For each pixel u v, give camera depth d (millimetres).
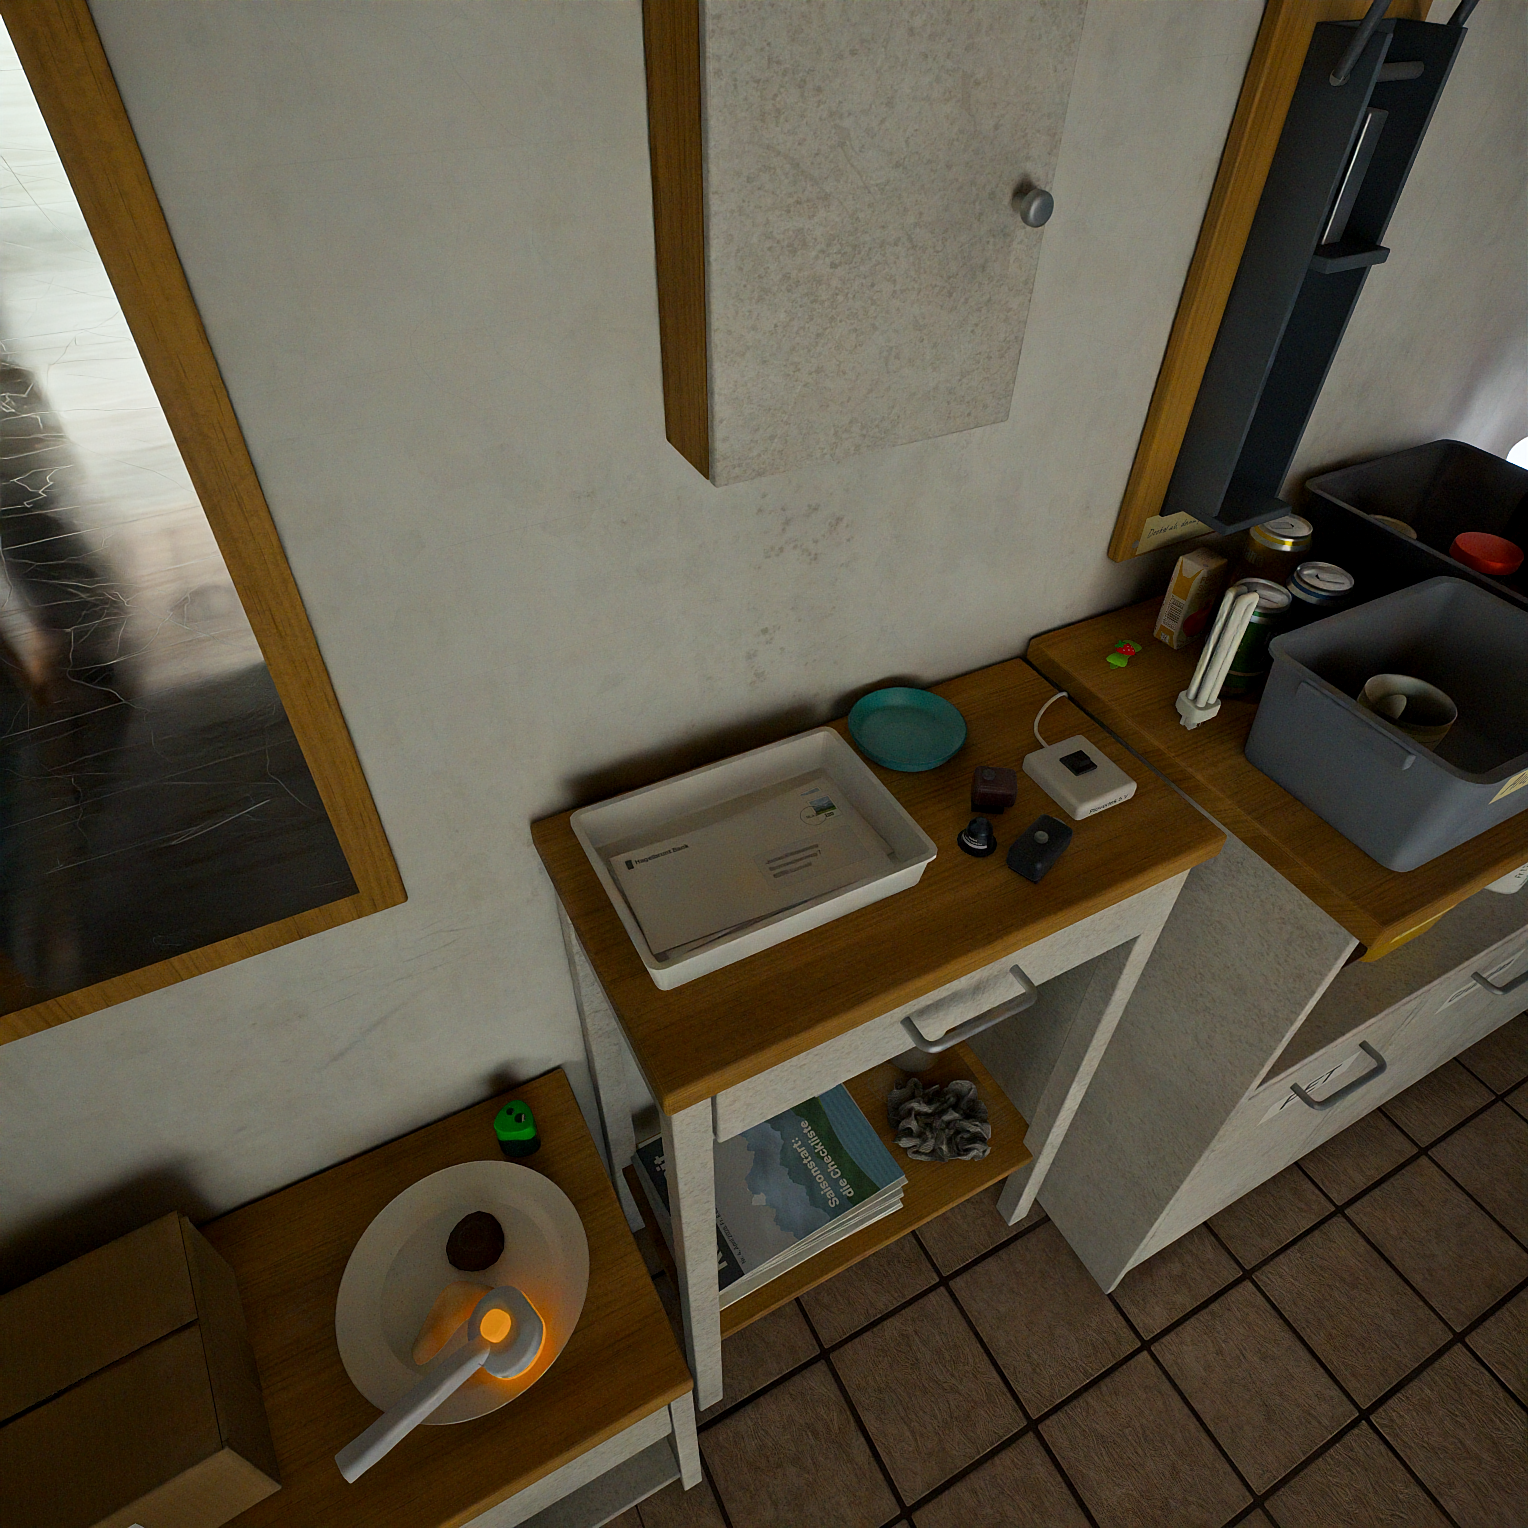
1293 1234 1522
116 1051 861
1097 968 1106
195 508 598
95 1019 829
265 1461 868
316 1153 1084
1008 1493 1275
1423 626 1011
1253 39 781
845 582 934
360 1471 869
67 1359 830
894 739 1007
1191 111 795
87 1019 825
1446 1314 1443
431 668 776
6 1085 827
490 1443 916
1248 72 793
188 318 539
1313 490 1139
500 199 597
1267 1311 1441
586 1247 1029
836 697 1030
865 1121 1349
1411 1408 1354
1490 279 1127
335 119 536
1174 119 792
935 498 923
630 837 904
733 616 893
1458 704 1012
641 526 788
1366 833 875
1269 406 1010
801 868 873
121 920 752
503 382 666
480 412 671
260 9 494
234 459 593
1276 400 1001
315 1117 1045
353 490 662
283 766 737
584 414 707
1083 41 714
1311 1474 1297
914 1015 867
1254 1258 1495
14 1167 887
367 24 518
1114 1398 1356
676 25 541
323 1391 944
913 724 1024
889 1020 848
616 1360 969
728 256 595
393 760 812
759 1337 1401
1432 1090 1706
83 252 500
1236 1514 1264
